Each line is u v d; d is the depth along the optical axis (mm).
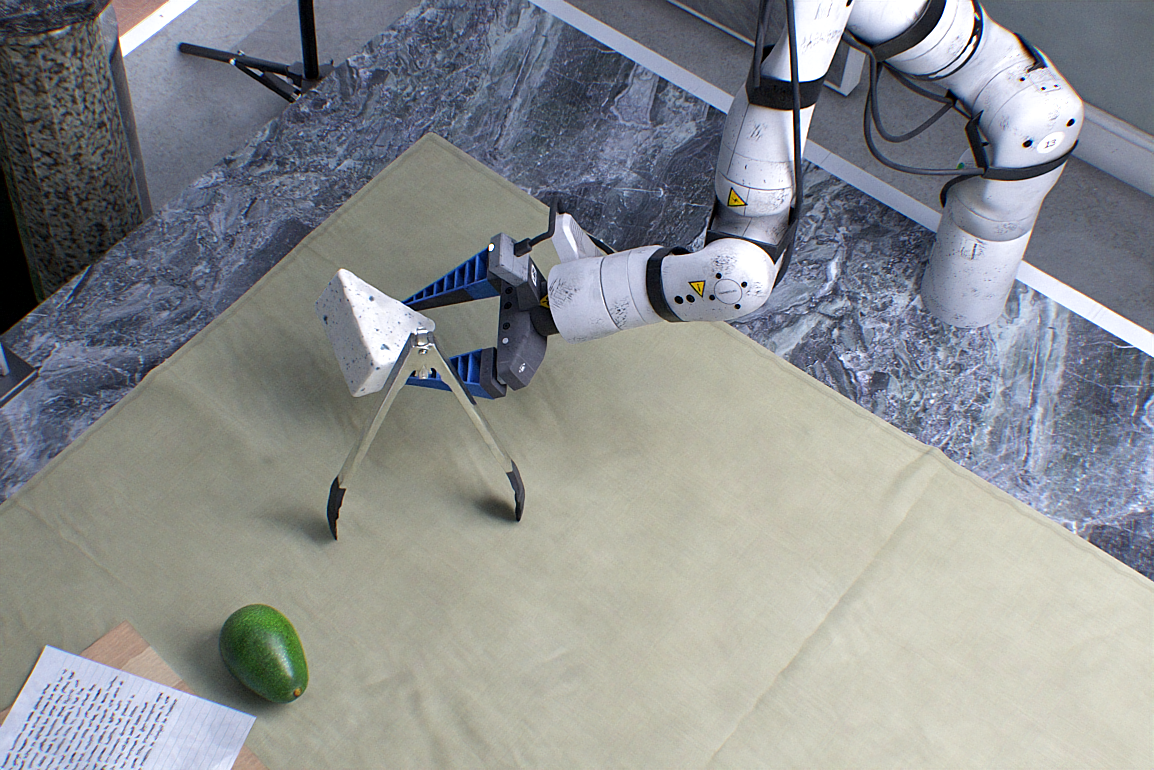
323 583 1826
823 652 1803
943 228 1979
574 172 2160
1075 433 1974
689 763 1731
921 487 1921
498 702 1760
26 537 1842
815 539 1881
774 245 1659
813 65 1555
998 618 1837
